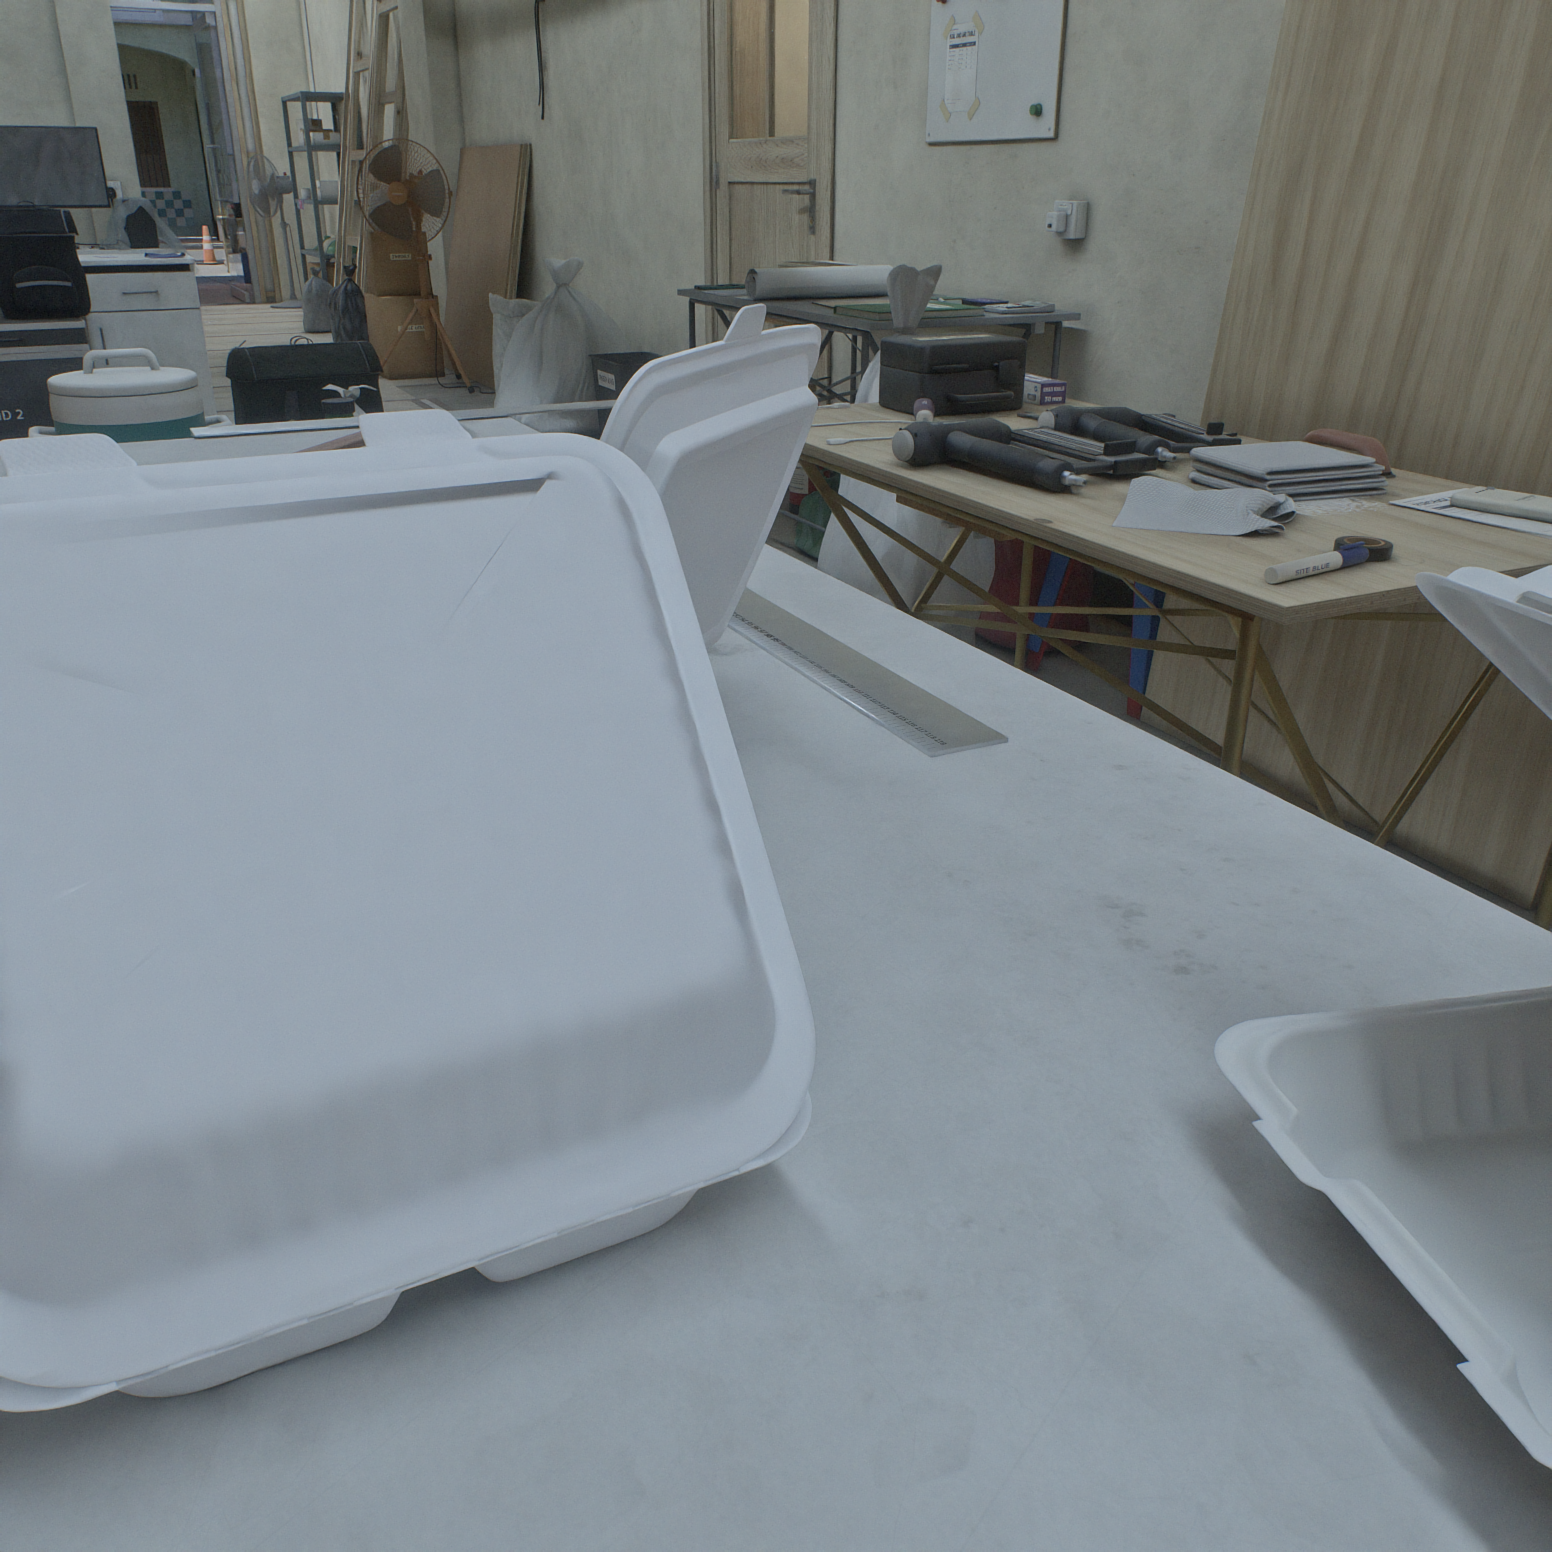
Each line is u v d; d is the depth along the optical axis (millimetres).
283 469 386
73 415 2310
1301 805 1594
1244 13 2854
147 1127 289
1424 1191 419
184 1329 310
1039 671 3191
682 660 413
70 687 311
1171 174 3114
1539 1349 362
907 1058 483
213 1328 312
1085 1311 376
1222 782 705
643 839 349
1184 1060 483
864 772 716
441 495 360
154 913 302
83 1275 300
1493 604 391
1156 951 551
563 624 361
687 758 363
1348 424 2378
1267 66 2825
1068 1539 313
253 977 305
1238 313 2578
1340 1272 389
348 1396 349
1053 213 3389
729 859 383
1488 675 1533
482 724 344
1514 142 2075
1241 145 2921
